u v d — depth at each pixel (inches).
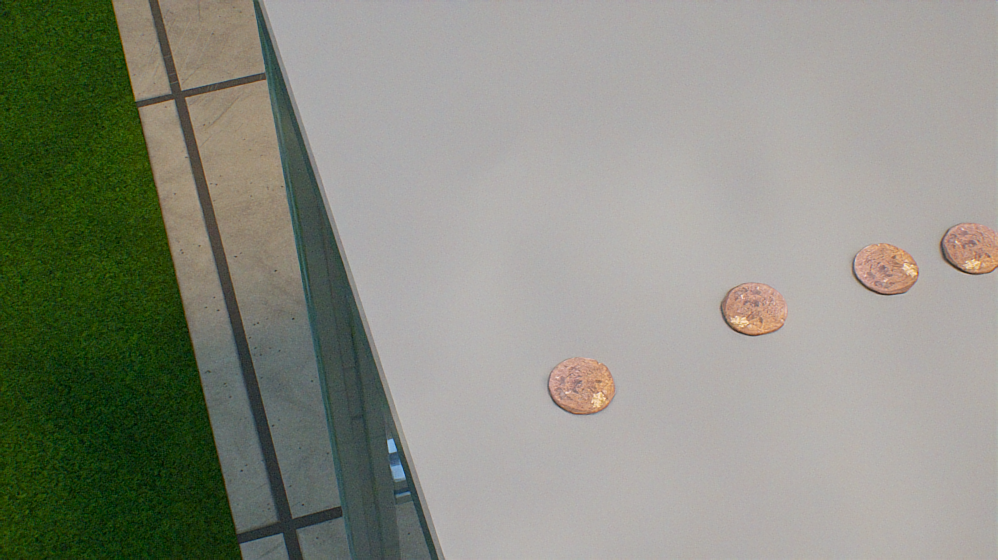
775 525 17.50
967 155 20.76
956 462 17.95
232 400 53.82
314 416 53.45
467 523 17.59
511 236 20.06
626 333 19.12
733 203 20.33
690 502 17.70
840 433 18.21
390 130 21.21
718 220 20.16
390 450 42.57
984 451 18.03
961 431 18.20
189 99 62.56
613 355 18.93
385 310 19.39
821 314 19.24
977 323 19.12
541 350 18.99
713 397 18.54
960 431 18.20
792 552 17.30
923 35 22.13
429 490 17.85
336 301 35.74
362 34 22.33
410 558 50.09
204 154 60.77
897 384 18.60
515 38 22.23
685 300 19.40
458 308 19.39
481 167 20.78
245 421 53.30
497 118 21.31
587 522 17.57
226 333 55.53
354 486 41.57
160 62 63.74
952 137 20.96
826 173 20.61
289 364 54.76
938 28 22.21
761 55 21.94
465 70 21.87
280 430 53.14
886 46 22.01
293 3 22.74
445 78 21.78
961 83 21.55
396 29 22.38
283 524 51.01
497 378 18.75
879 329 19.09
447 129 21.20
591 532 17.49
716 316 19.25
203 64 63.70
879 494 17.72
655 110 21.34
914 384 18.60
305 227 32.99
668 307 19.34
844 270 19.64
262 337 55.48
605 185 20.55
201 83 63.06
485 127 21.21
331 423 39.12
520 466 18.02
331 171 20.78
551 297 19.47
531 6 22.62
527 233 20.09
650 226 20.12
